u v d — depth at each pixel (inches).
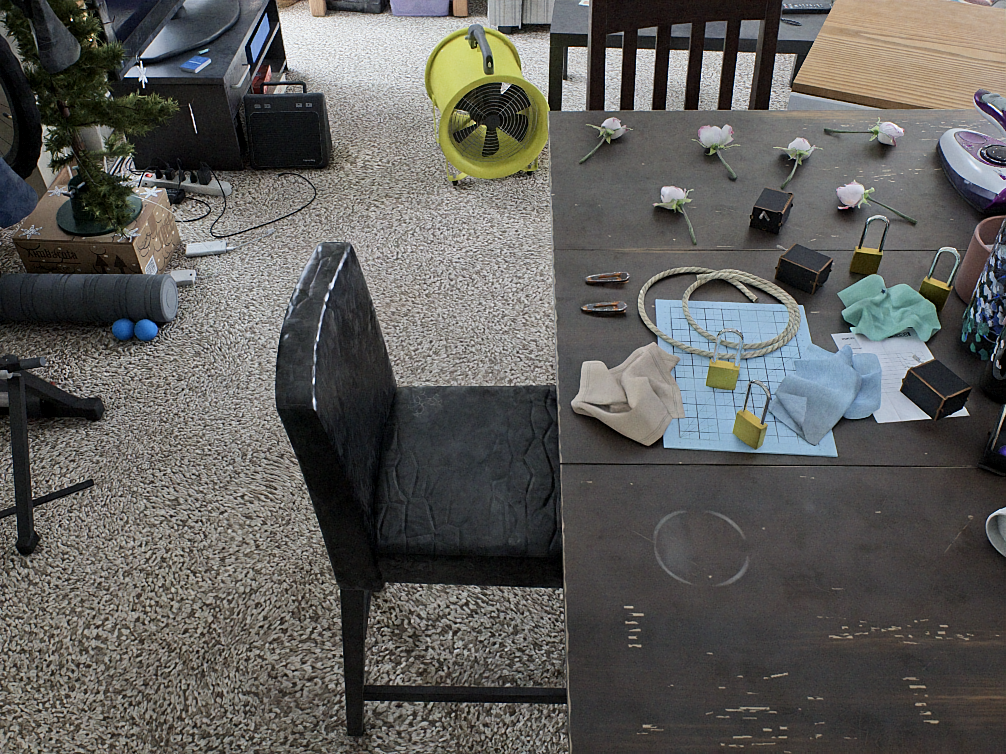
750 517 45.63
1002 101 62.21
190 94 127.42
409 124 143.90
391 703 77.26
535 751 74.19
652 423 48.74
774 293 57.19
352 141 140.64
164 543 89.07
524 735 75.13
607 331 55.41
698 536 44.89
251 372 105.51
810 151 67.46
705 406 50.79
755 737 37.86
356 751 74.45
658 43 80.64
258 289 116.02
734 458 48.29
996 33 93.34
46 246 111.55
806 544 44.45
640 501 46.44
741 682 39.55
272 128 132.69
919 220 62.76
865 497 46.37
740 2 79.21
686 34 128.46
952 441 48.86
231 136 131.54
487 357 106.57
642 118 72.96
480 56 125.77
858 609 41.92
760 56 81.64
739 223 62.89
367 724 76.02
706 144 68.98
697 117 72.92
